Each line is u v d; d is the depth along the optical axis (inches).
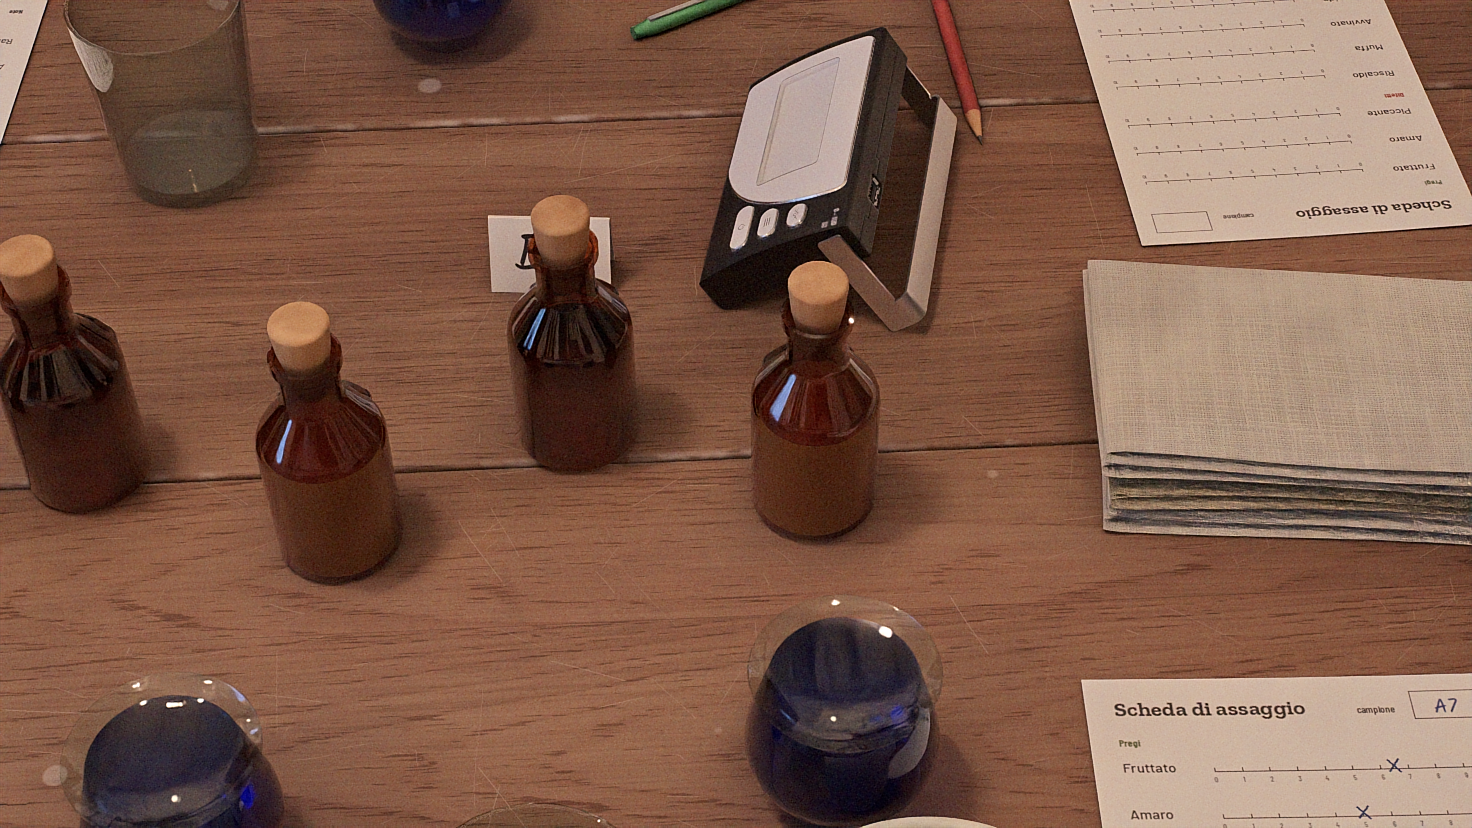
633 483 35.59
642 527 34.99
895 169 40.47
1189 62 42.33
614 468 35.80
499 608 33.97
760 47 42.77
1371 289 36.54
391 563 34.56
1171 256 38.92
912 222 39.54
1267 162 40.46
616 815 31.54
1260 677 33.01
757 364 37.30
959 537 34.81
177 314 38.18
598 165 40.60
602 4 43.68
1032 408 36.60
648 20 42.80
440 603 34.04
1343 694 32.78
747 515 35.14
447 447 36.14
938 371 37.16
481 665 33.27
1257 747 32.18
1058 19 43.26
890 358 37.37
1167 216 39.51
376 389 37.00
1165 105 41.50
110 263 39.02
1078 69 42.26
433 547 34.76
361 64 42.53
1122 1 43.55
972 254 38.99
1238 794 31.66
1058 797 31.68
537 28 43.20
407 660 33.34
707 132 41.18
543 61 42.54
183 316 38.15
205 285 38.64
